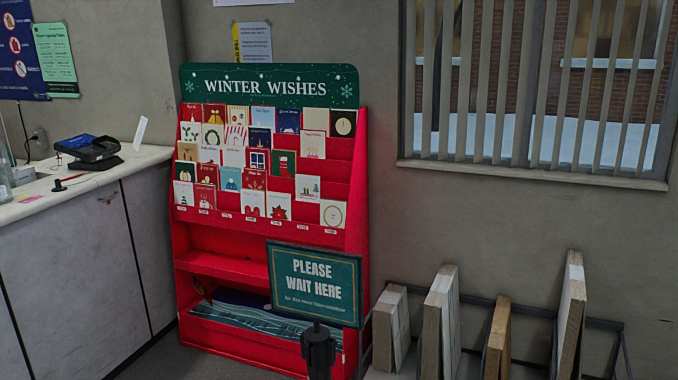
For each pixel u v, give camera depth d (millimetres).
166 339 2752
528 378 2265
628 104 1830
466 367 2352
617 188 1916
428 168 2181
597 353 2181
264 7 2254
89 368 2257
